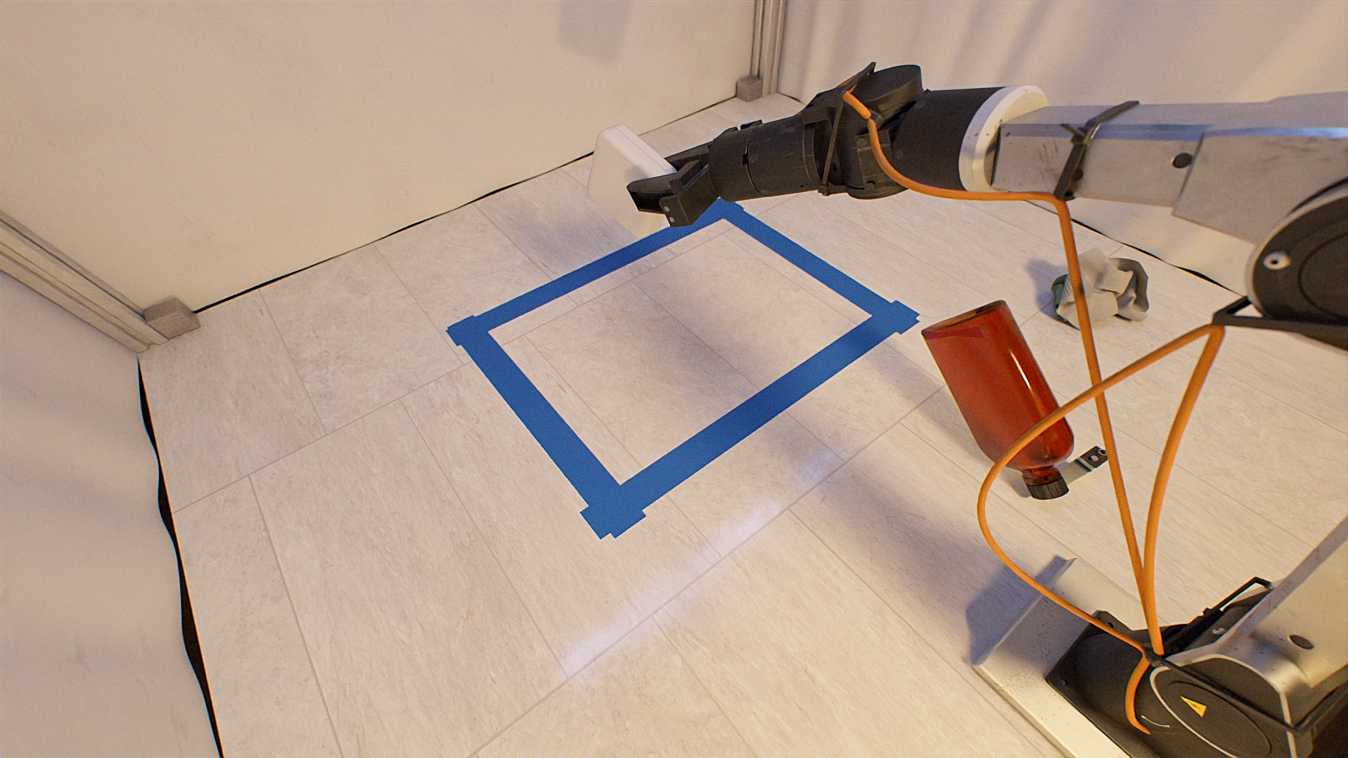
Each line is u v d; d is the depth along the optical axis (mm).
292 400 618
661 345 647
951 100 278
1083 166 230
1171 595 447
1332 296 166
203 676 1152
